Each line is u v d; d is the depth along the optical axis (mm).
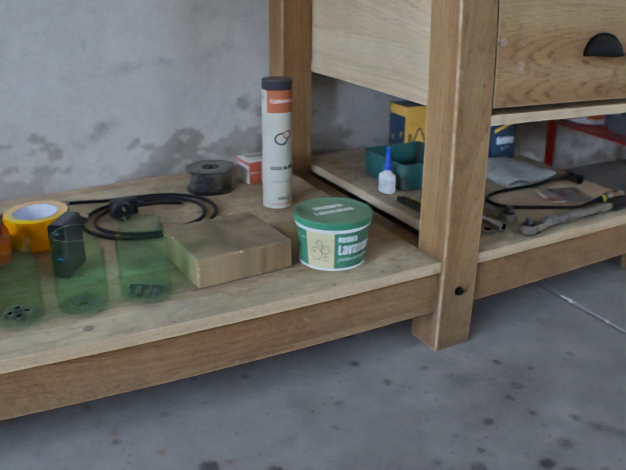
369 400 964
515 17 935
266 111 1189
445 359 1064
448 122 957
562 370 1023
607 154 2153
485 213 1230
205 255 940
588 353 1067
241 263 964
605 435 865
